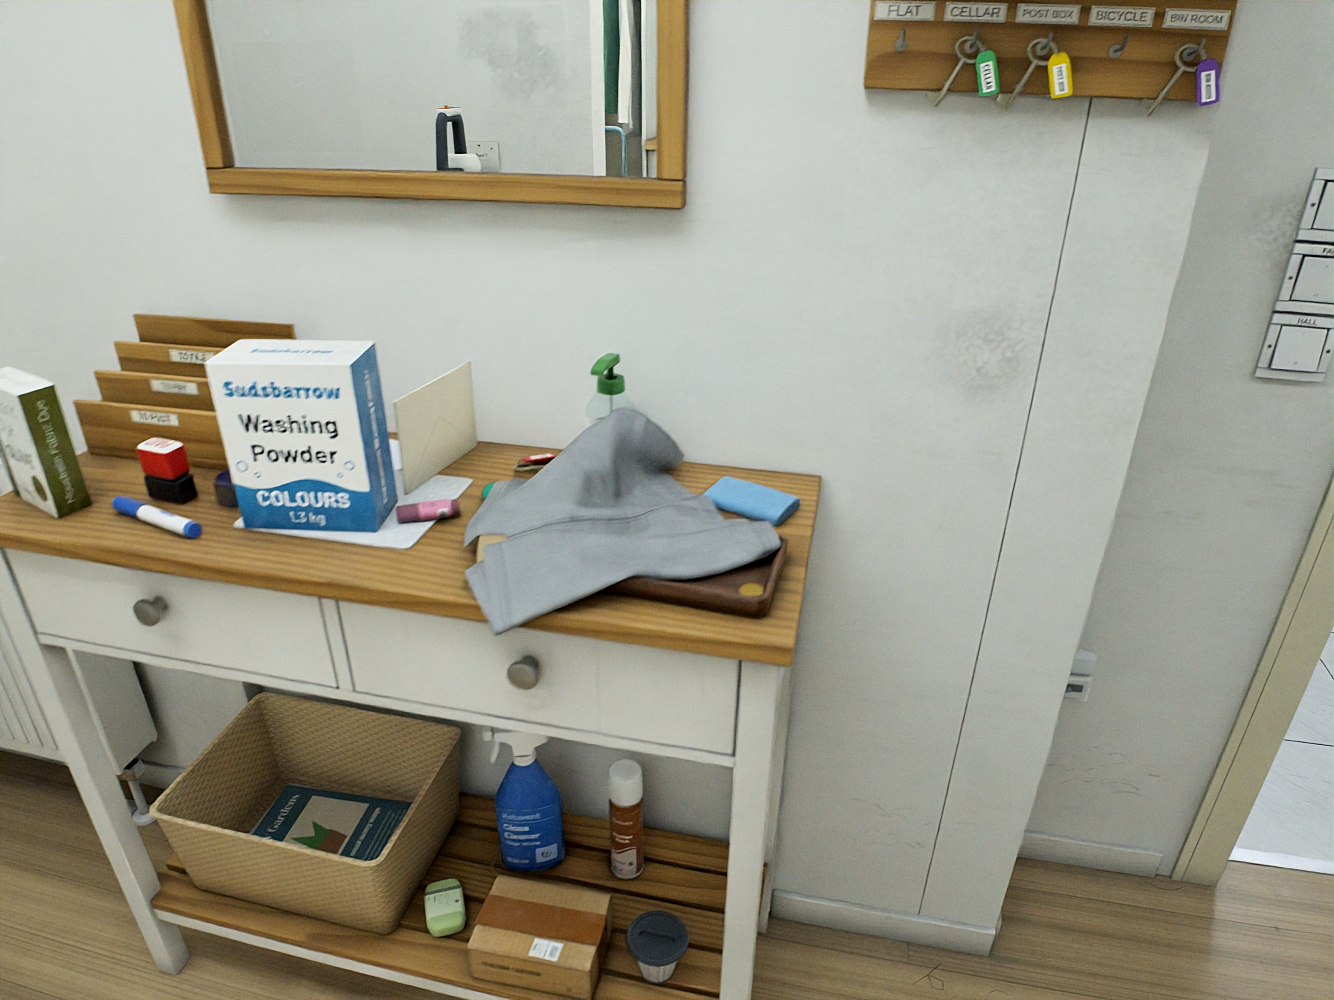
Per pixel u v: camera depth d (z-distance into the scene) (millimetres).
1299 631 1255
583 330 1072
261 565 890
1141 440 1195
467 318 1100
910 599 1139
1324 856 1553
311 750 1463
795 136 919
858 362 1013
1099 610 1324
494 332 1100
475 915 1268
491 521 897
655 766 1376
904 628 1160
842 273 972
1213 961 1374
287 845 1166
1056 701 1159
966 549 1089
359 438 892
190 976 1348
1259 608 1264
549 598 814
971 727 1208
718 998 1170
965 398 1004
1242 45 965
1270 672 1295
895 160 907
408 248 1075
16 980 1328
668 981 1179
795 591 854
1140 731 1404
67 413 1325
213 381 871
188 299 1181
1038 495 1036
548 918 1185
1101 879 1521
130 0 1009
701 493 1037
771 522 966
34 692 1459
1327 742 1817
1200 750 1394
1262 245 1053
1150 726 1395
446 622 877
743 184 953
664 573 840
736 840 919
